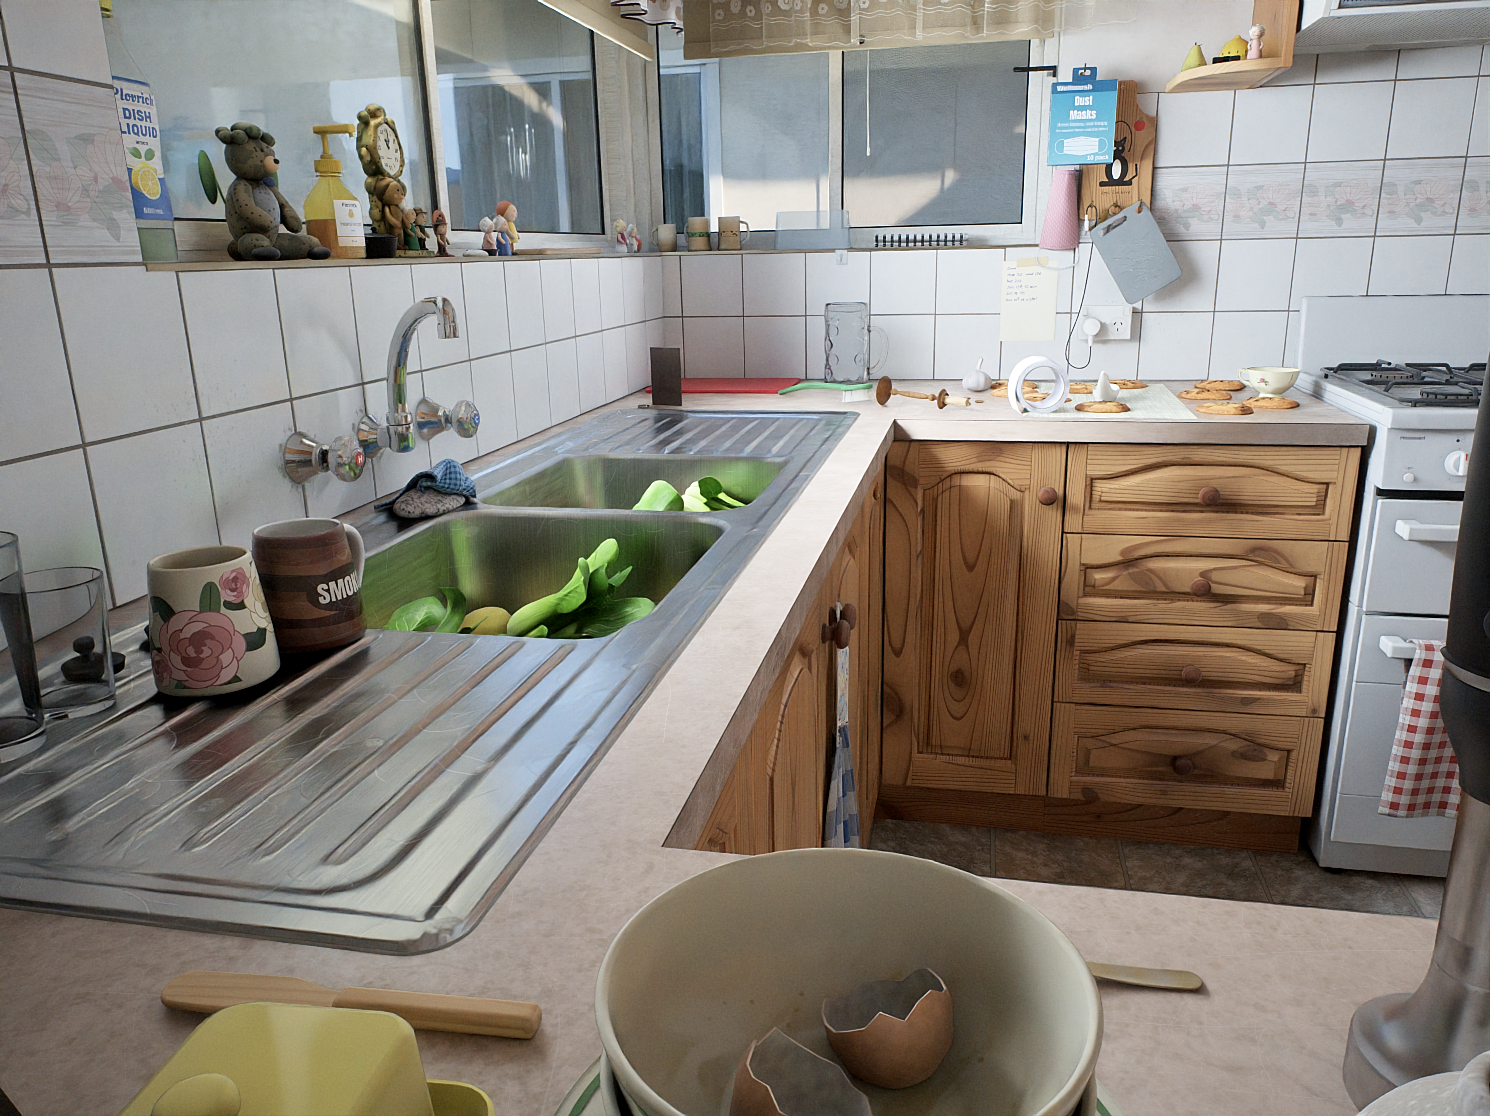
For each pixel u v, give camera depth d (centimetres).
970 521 209.8
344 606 91.0
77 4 95.2
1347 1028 44.6
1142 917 52.2
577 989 48.0
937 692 220.9
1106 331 249.4
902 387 251.2
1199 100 235.0
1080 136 233.8
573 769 67.6
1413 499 189.6
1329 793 207.1
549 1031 45.4
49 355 93.7
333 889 56.6
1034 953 35.6
